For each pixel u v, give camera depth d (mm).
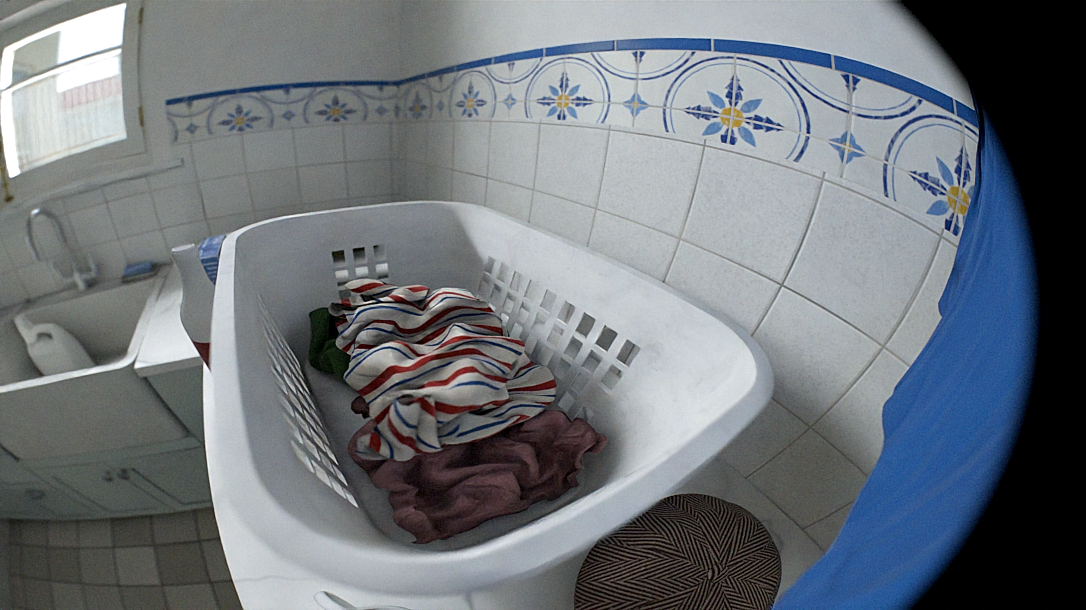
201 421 718
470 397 294
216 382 194
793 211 242
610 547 246
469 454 396
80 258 842
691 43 236
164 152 799
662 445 264
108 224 835
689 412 261
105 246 868
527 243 474
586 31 355
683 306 290
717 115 271
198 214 960
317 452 305
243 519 116
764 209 274
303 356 584
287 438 233
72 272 804
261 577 255
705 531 222
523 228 476
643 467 197
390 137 1053
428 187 985
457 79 676
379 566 103
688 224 374
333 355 484
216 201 961
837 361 224
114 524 847
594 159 469
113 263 912
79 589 499
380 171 1119
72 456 603
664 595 165
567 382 440
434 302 418
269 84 801
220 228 1019
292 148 957
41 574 465
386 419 296
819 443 237
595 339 394
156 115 715
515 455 350
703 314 272
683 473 133
